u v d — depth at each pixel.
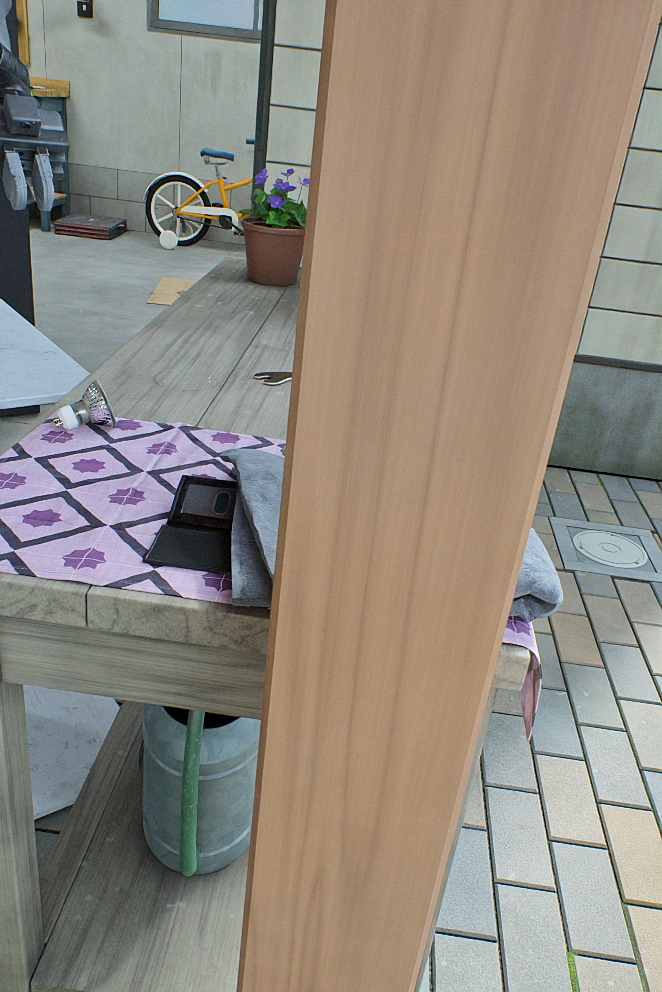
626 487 2.673
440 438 0.320
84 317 3.753
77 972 0.828
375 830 0.419
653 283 2.466
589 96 0.262
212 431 0.829
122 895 0.910
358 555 0.347
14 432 2.550
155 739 0.882
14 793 0.705
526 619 0.575
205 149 5.161
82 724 1.448
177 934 0.876
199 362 1.024
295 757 0.402
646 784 1.486
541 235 0.283
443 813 0.409
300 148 2.394
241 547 0.591
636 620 1.967
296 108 2.361
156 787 0.907
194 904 0.909
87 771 1.354
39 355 1.176
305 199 2.456
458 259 0.289
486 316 0.297
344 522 0.341
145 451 0.767
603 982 1.134
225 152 5.187
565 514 2.446
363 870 0.433
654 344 2.547
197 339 1.111
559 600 0.568
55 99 5.311
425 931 0.453
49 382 1.084
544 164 0.273
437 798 0.405
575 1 0.251
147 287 4.381
